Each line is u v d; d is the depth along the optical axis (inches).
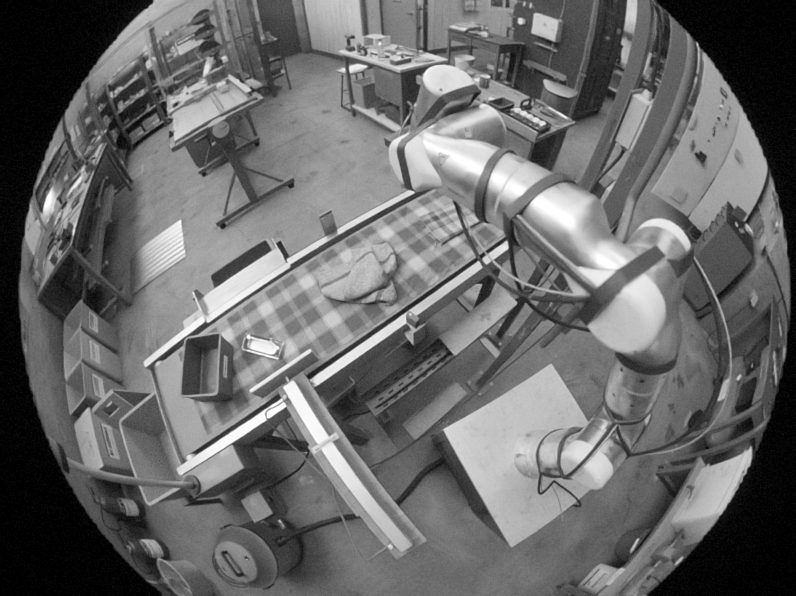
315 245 43.71
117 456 42.91
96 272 59.82
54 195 55.57
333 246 44.07
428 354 49.10
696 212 75.64
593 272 10.89
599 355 65.51
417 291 39.74
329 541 47.19
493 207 14.24
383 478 54.45
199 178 108.55
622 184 15.85
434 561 44.82
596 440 17.79
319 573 42.96
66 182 68.23
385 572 43.66
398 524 24.49
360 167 102.84
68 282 63.92
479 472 30.84
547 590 37.65
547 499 28.32
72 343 49.26
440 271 41.23
